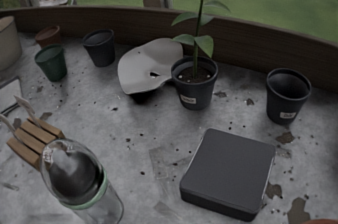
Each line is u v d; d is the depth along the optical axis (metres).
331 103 0.415
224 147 0.335
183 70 0.441
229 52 0.505
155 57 0.553
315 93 0.440
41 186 0.366
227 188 0.291
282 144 0.371
